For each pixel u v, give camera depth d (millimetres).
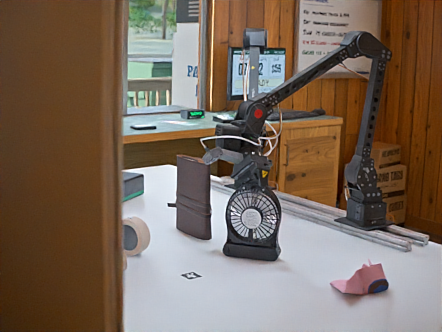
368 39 1848
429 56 4654
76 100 740
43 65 808
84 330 794
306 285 1579
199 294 1508
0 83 945
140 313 1390
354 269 1694
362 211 1948
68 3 736
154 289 1528
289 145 3666
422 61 4710
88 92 714
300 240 1932
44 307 896
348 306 1454
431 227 4786
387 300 1488
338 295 1518
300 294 1522
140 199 2352
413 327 1341
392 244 1869
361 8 4639
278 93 1802
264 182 1721
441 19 4527
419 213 4882
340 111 4701
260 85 3945
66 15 742
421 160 4819
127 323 1338
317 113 3944
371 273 1516
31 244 906
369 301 1483
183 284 1566
